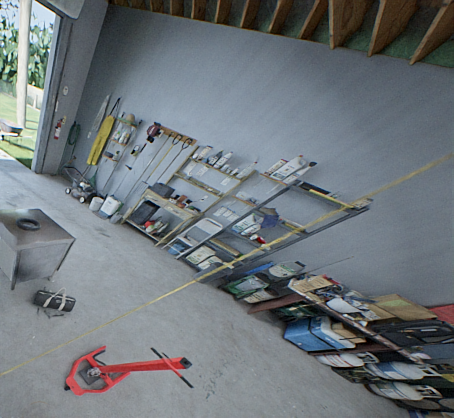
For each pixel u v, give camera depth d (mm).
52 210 3695
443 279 2118
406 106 1803
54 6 2584
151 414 1648
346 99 1982
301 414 2077
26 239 1475
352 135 2059
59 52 3006
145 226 3916
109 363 1862
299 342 2814
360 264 2461
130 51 2948
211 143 2845
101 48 3177
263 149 2532
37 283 2309
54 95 3550
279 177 2481
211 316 2814
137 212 3812
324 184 2341
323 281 2333
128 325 2256
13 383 1519
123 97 3312
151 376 1891
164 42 2657
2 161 4720
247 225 2898
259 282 2963
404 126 1854
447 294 2147
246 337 2708
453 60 1667
